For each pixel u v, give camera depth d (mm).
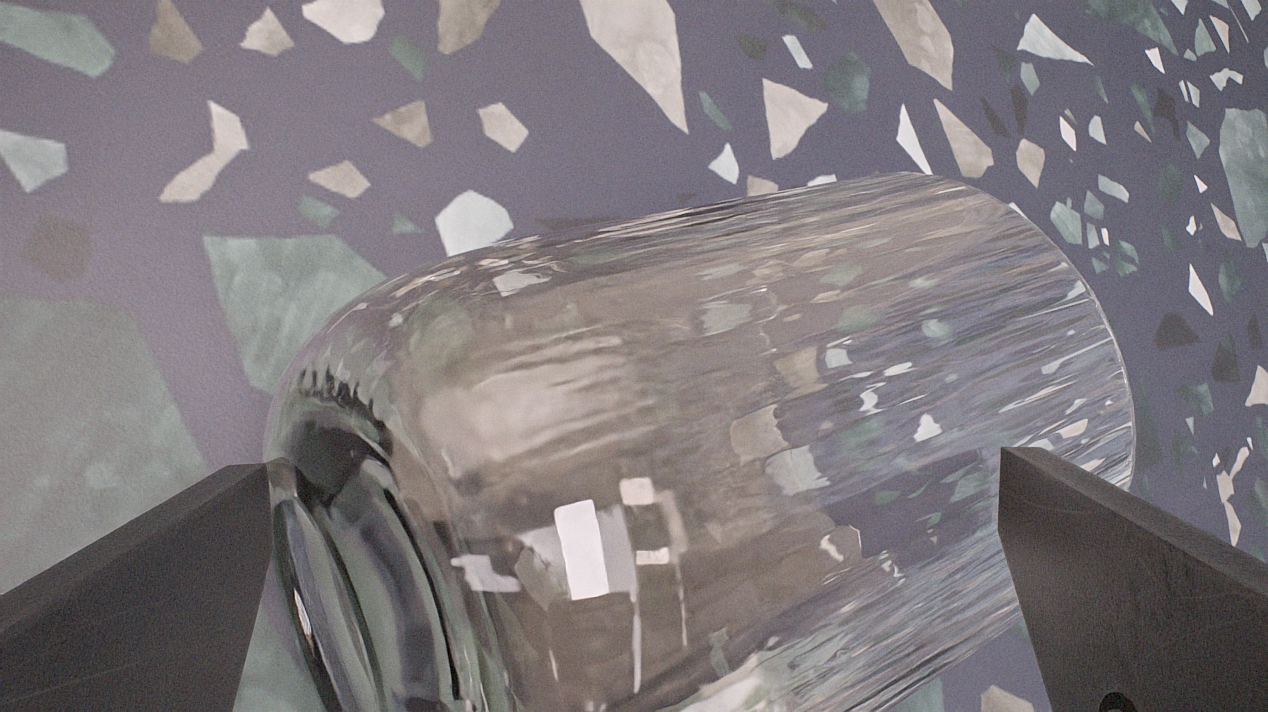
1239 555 68
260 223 142
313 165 149
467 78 167
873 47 233
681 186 189
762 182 202
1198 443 276
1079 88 282
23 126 128
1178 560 70
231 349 136
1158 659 73
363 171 153
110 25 137
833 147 216
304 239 145
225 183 141
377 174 154
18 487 119
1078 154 274
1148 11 318
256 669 129
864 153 222
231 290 138
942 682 199
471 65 168
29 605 64
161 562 80
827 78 221
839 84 222
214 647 90
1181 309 287
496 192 166
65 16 134
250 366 137
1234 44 351
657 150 188
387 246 152
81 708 68
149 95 137
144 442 127
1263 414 301
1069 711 88
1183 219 300
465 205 162
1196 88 326
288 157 147
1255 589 61
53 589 67
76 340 126
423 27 165
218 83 143
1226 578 64
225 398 134
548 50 178
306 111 150
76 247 128
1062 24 285
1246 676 62
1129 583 77
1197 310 293
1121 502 81
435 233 157
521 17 177
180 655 83
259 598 101
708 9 204
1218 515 273
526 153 171
